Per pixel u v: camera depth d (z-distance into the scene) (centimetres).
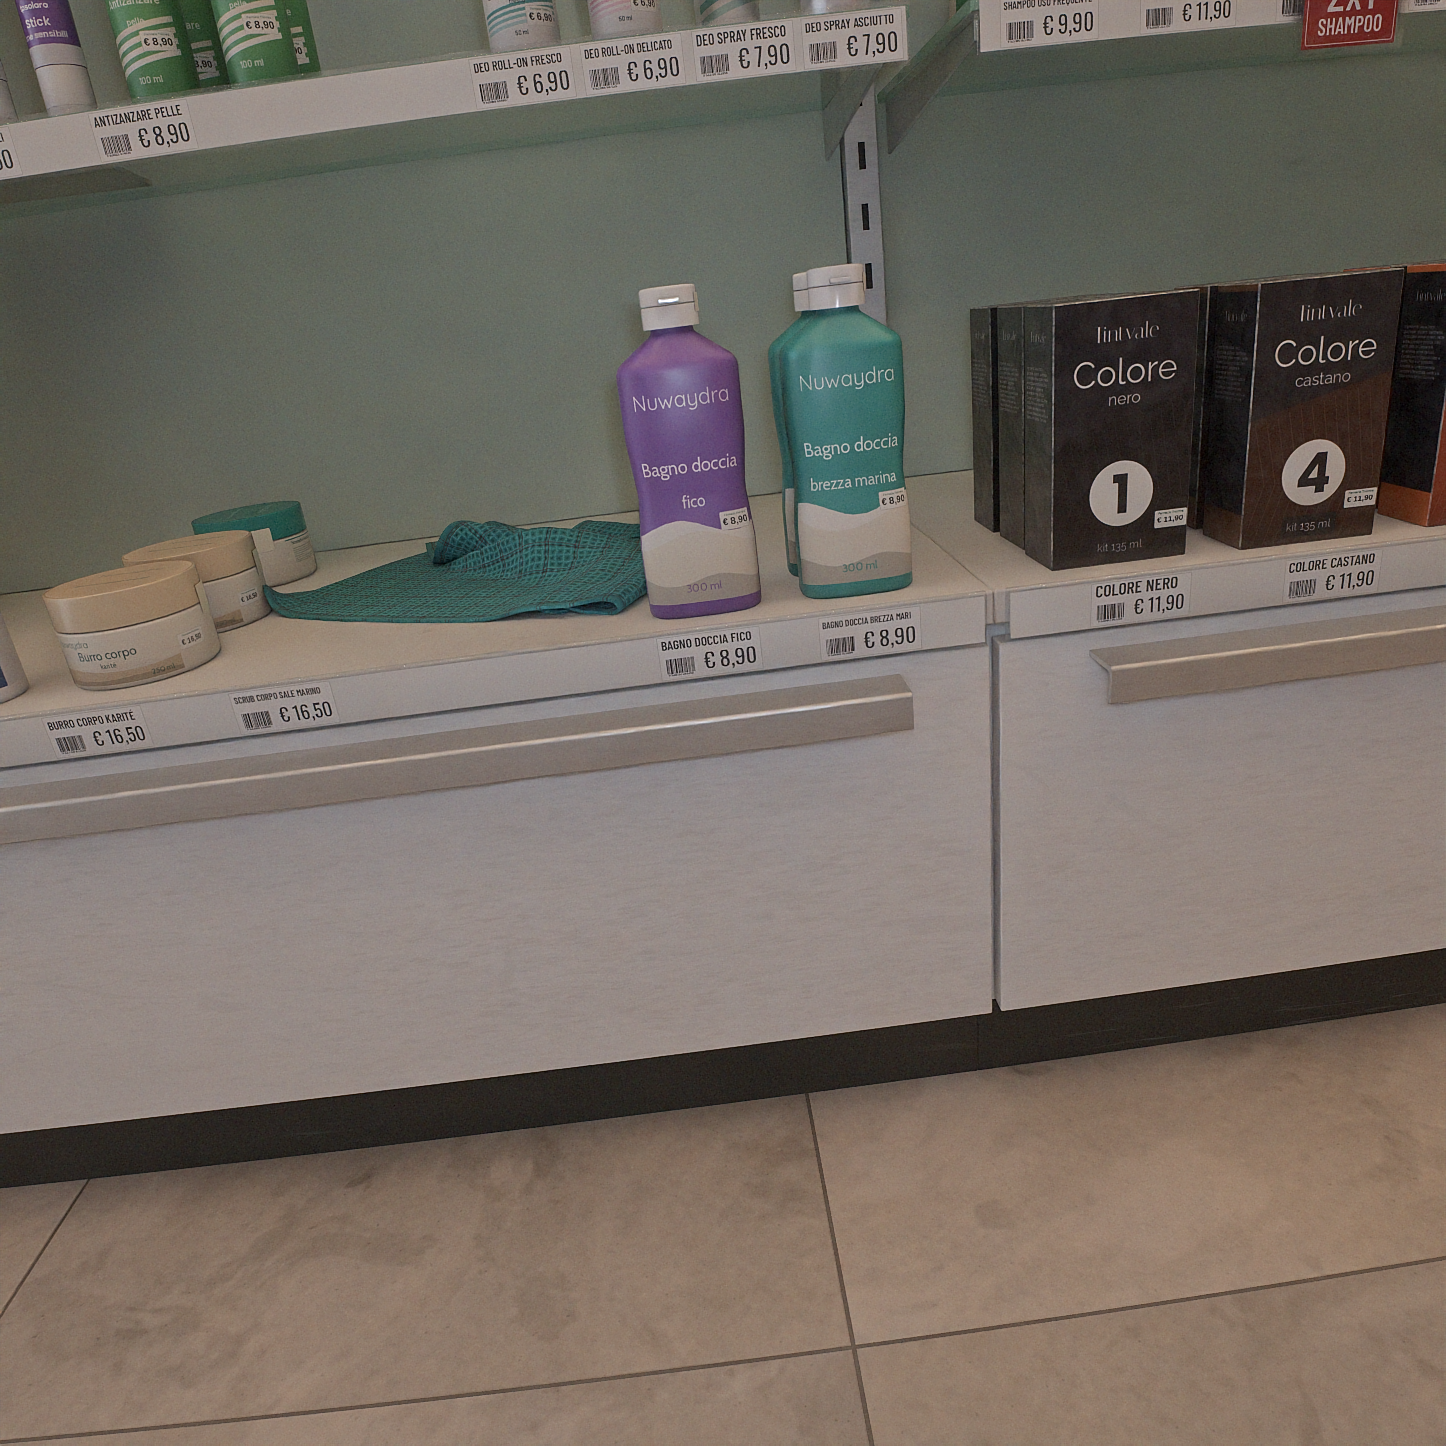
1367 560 59.7
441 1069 71.2
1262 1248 62.7
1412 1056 75.9
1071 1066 79.6
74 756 59.9
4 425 92.5
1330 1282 60.0
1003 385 67.0
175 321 90.0
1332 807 67.0
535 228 88.9
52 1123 71.3
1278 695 63.5
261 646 67.5
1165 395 58.5
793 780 63.9
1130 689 59.1
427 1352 62.8
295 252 88.5
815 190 88.9
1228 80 87.2
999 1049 79.7
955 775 64.4
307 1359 63.2
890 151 87.4
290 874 64.5
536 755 58.6
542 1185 74.6
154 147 59.6
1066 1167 70.6
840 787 64.3
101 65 82.0
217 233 87.5
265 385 92.6
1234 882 68.8
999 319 66.0
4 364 90.5
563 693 60.2
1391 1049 76.9
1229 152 89.4
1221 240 92.3
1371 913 70.6
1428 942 71.9
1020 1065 80.4
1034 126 87.9
